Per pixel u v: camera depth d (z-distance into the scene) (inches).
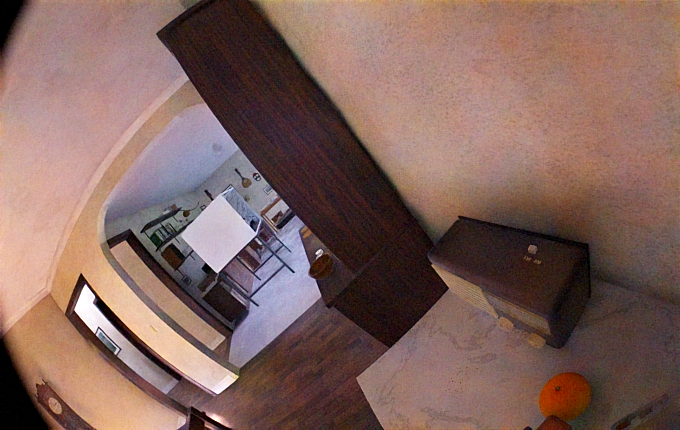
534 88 9.47
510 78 10.16
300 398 55.26
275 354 80.12
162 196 133.53
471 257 14.50
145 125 56.92
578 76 7.22
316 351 70.64
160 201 137.16
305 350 73.78
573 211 12.24
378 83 19.52
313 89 28.43
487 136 14.46
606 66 5.88
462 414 11.07
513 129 12.34
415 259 37.27
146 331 59.05
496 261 12.97
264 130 26.59
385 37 14.52
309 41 22.48
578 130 8.90
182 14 18.56
